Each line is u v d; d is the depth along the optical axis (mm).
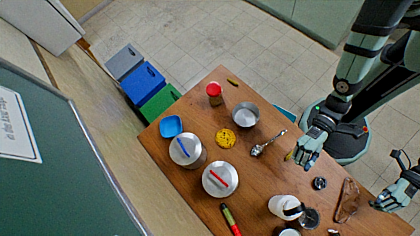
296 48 1800
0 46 376
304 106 1583
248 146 790
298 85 1659
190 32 2095
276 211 534
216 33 2026
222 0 2220
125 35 2286
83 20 2568
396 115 1421
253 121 820
